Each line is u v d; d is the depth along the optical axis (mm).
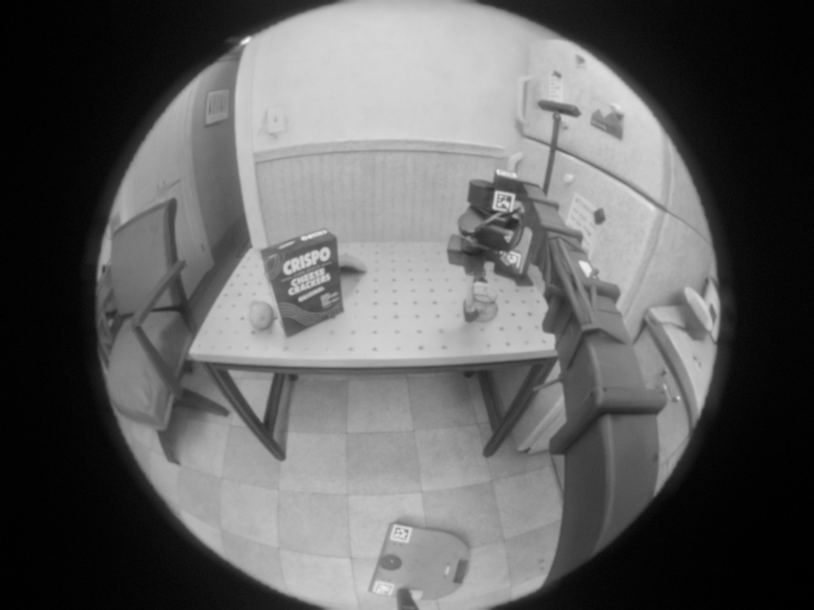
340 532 856
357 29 629
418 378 1494
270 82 730
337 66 744
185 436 1045
